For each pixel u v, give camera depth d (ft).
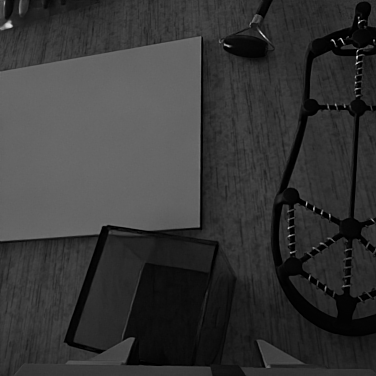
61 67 1.546
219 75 1.364
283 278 0.905
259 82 1.311
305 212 1.083
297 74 1.289
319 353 0.929
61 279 1.169
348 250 0.855
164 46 1.463
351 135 1.151
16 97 1.530
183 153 1.239
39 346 1.096
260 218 1.106
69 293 1.144
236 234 1.102
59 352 1.075
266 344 0.699
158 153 1.260
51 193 1.291
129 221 1.179
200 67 1.377
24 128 1.447
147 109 1.351
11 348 1.113
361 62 0.998
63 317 1.116
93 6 1.693
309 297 0.987
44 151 1.376
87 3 1.712
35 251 1.232
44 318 1.128
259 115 1.255
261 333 0.977
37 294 1.166
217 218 1.137
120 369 0.542
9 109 1.509
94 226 1.200
